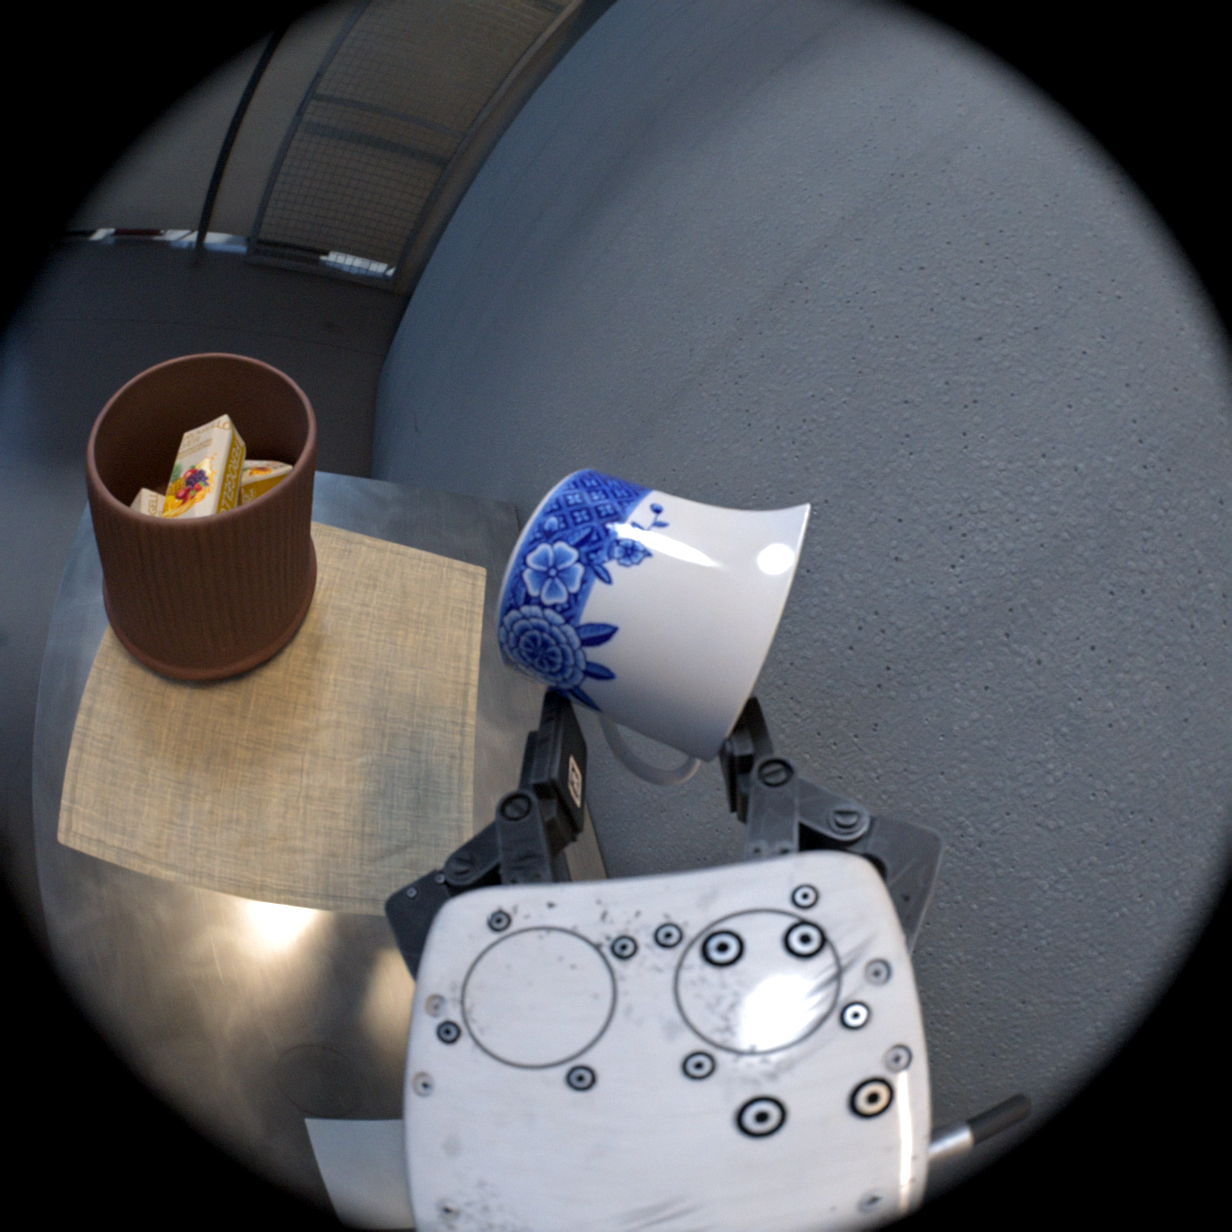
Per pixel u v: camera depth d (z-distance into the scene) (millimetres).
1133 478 129
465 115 1517
